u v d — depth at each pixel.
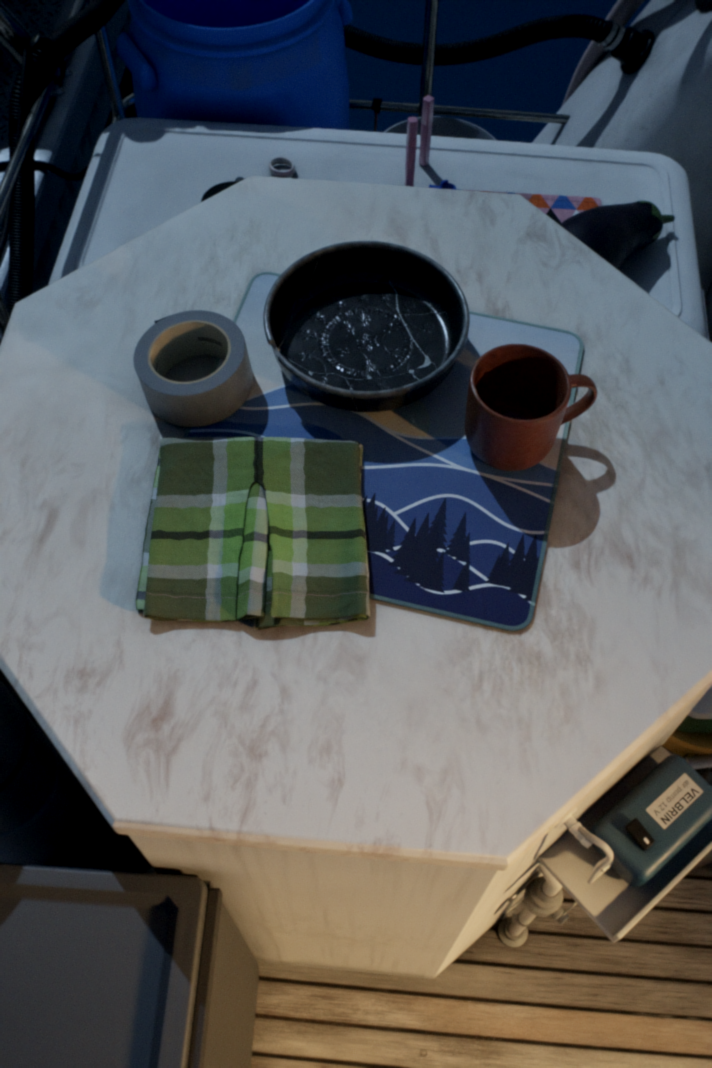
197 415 0.965
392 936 1.162
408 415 0.991
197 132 1.636
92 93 2.564
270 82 1.654
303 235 1.120
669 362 1.034
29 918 0.919
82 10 1.699
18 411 0.996
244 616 0.875
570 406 0.961
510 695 0.852
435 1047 1.413
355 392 0.937
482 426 0.905
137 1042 0.868
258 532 0.899
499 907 1.235
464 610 0.887
